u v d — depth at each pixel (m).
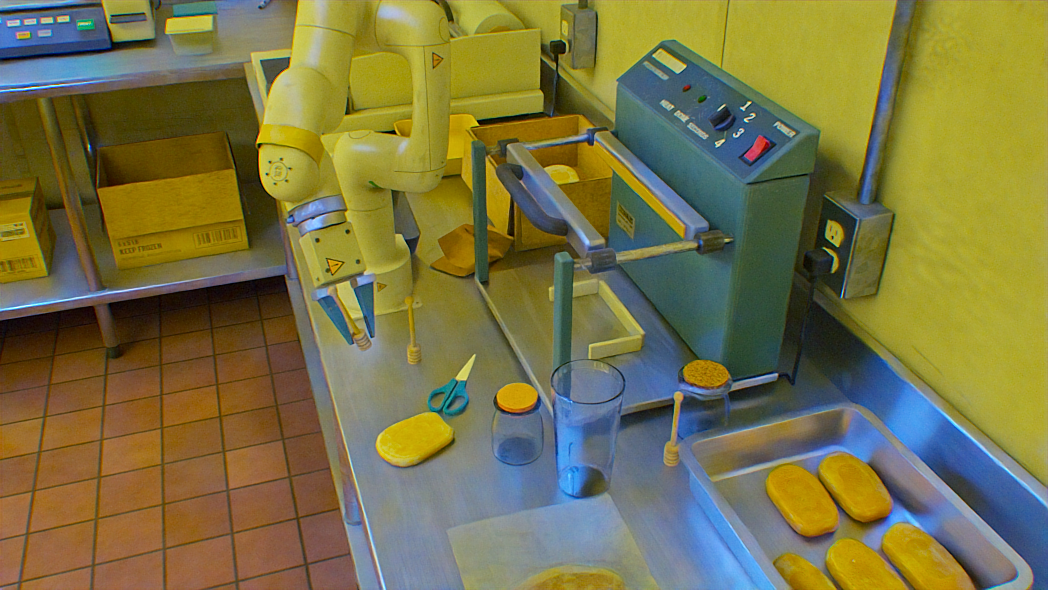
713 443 1.151
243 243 3.029
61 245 3.069
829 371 1.344
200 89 3.276
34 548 2.277
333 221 1.258
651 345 1.381
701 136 1.245
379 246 1.463
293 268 2.859
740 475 1.178
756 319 1.256
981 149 1.036
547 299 1.490
